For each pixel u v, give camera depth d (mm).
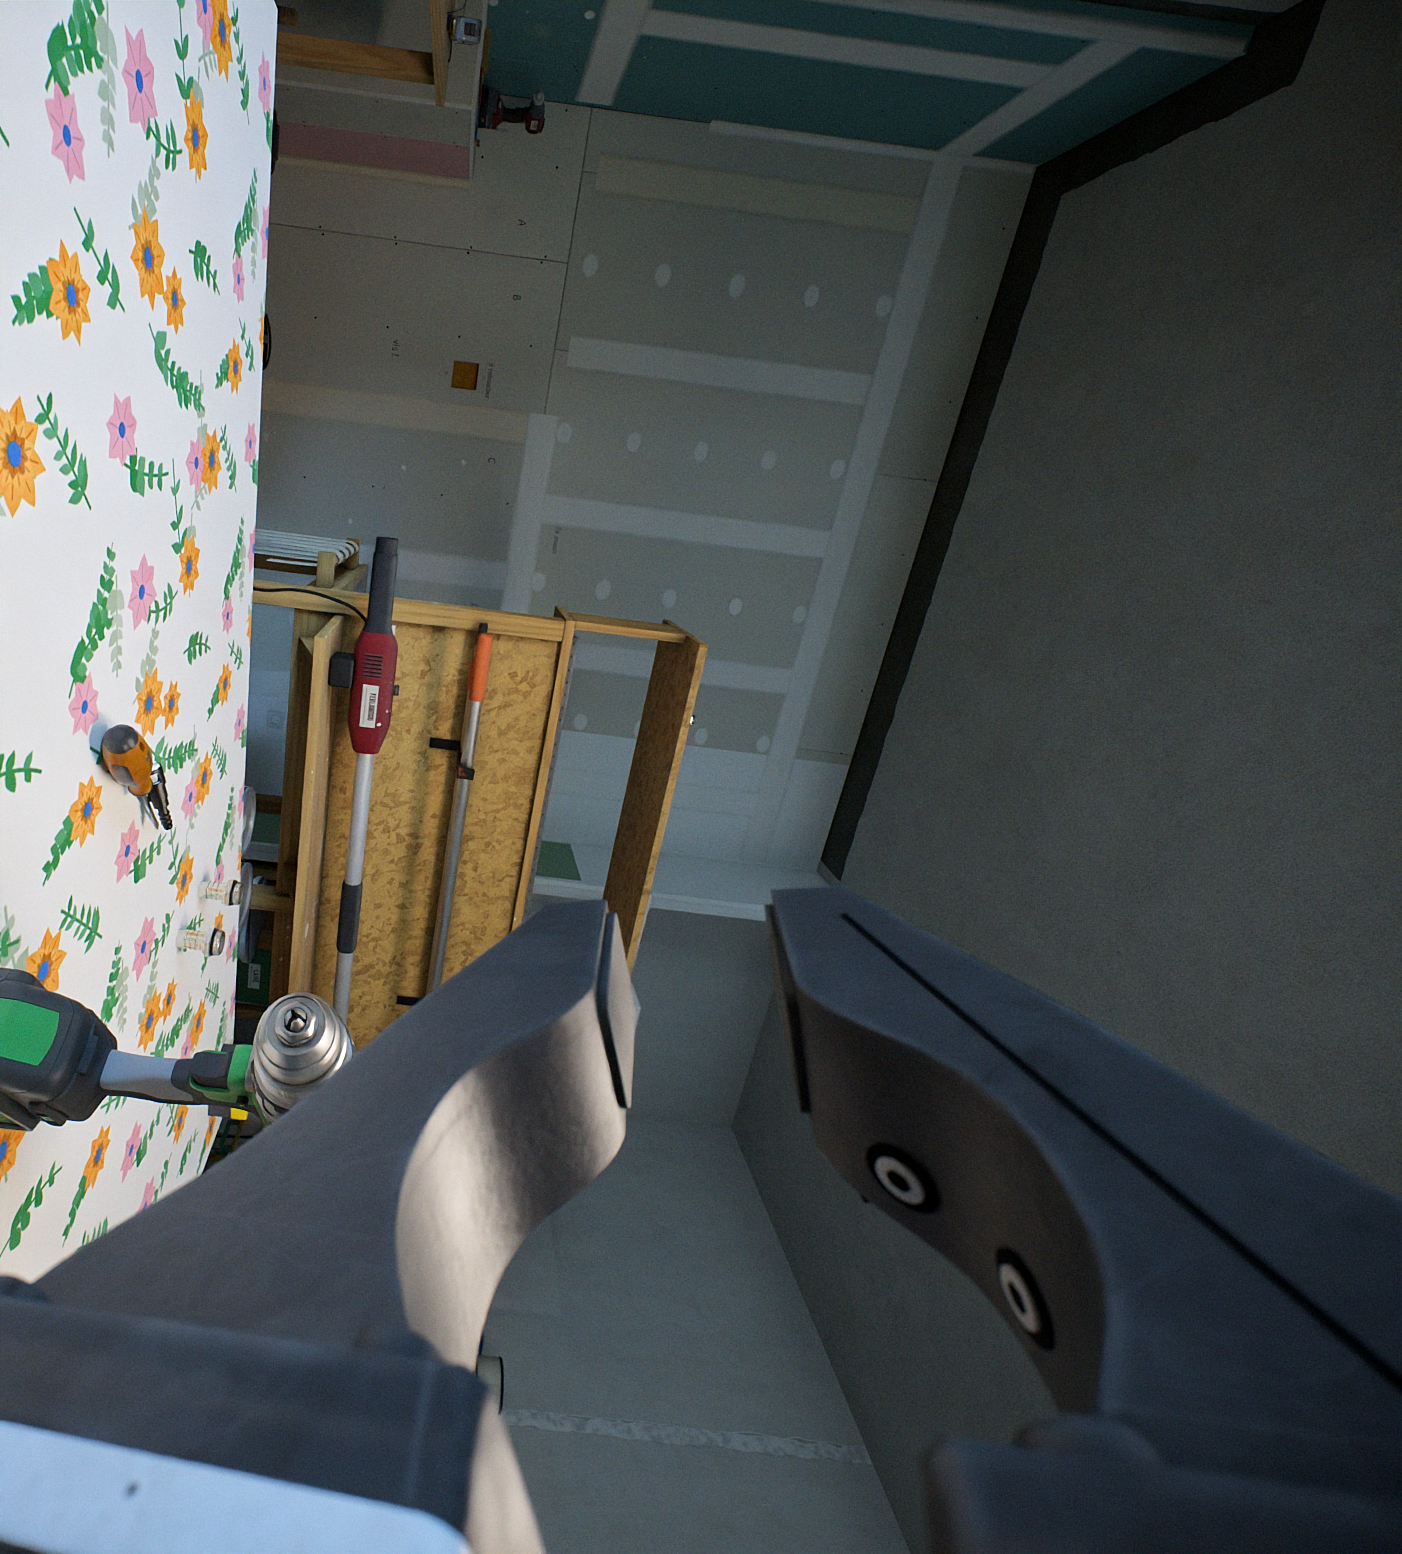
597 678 3330
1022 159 2672
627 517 3118
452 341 2934
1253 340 1884
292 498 3126
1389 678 1531
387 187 2782
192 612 723
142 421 559
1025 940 2344
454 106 2235
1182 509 2013
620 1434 2714
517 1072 76
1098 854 2132
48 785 487
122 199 487
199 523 711
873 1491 2644
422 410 3012
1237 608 1842
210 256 653
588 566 3183
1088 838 2170
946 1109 63
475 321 2911
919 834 2901
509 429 3026
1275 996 1660
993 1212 61
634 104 2638
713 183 2755
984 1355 2302
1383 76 1675
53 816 499
